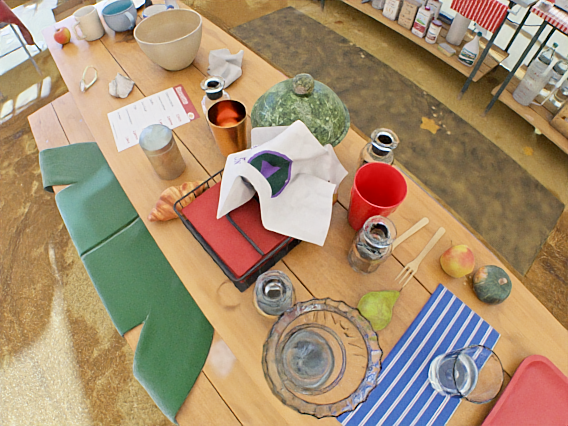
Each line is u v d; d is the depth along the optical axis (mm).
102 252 857
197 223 523
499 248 1396
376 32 2252
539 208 1512
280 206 533
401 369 465
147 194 616
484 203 1518
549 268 1344
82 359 1120
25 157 1616
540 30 1246
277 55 2061
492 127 1793
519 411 423
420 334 491
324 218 512
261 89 772
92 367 1108
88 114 729
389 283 538
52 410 1010
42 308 1208
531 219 1480
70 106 1164
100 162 1012
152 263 847
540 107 1633
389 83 1950
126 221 909
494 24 1349
